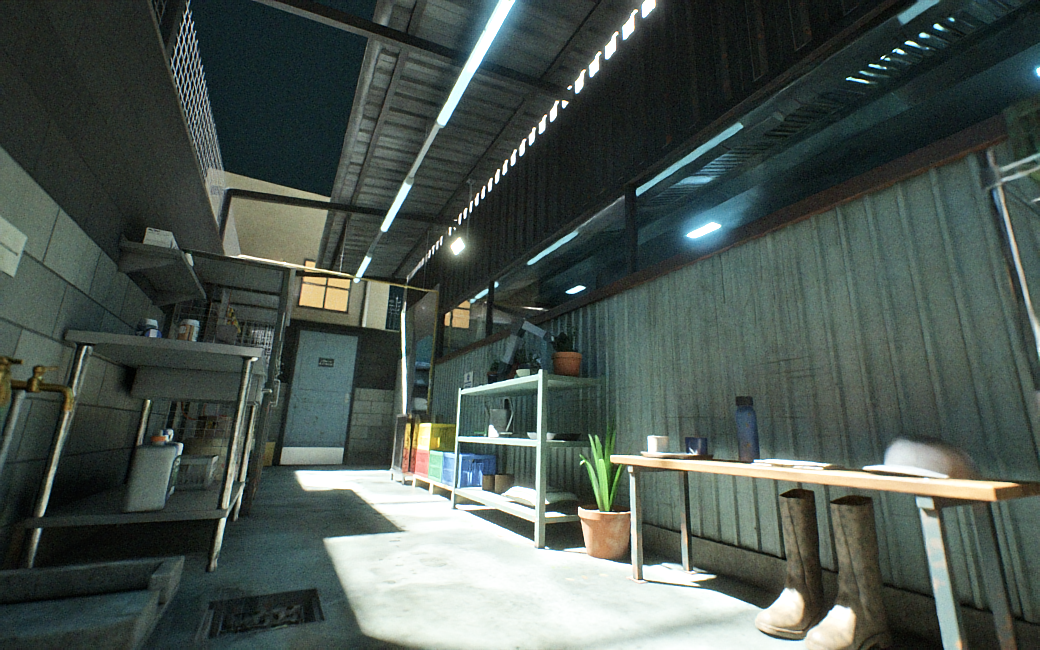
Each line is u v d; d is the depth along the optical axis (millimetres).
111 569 1363
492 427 3042
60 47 1303
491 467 3652
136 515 1591
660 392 2249
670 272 2290
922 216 1390
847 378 1511
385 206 5257
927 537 972
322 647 1112
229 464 1753
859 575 1225
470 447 4316
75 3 1341
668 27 2632
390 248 6561
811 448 1580
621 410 2486
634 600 1489
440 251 6365
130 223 2019
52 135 1333
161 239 2032
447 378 5212
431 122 3820
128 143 1863
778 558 1604
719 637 1227
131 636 971
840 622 1180
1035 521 1098
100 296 1833
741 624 1317
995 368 1199
